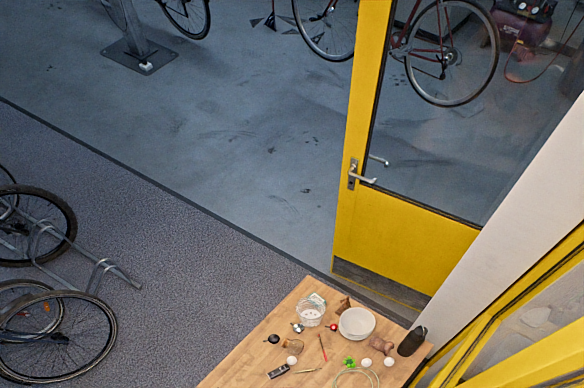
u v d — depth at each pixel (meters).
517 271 1.343
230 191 2.991
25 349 2.504
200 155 3.131
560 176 0.982
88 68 3.533
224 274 2.712
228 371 1.610
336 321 1.695
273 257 2.764
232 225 2.868
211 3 3.903
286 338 1.665
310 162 3.101
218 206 2.936
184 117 3.294
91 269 2.729
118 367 2.457
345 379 1.596
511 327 1.737
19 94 3.404
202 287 2.673
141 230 2.854
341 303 1.728
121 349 2.502
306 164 3.093
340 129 3.239
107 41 3.678
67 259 2.761
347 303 1.606
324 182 3.023
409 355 1.601
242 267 2.733
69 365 2.463
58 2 3.912
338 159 3.113
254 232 2.846
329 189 2.997
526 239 1.207
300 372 1.600
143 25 3.770
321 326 1.686
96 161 3.109
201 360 2.473
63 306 2.503
